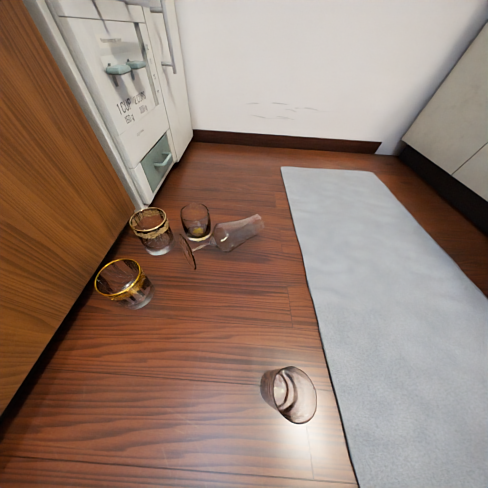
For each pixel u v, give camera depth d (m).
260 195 0.644
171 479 0.232
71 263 0.297
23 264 0.230
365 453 0.252
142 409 0.273
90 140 0.317
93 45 0.288
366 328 0.359
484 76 0.559
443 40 0.611
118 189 0.399
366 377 0.308
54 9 0.239
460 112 0.615
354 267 0.454
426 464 0.247
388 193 0.682
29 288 0.239
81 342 0.326
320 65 0.677
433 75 0.680
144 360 0.313
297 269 0.448
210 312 0.371
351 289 0.414
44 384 0.287
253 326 0.357
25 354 0.240
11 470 0.231
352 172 0.777
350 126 0.831
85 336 0.333
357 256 0.478
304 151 0.904
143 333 0.340
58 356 0.311
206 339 0.338
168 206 0.583
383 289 0.418
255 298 0.394
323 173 0.760
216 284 0.412
